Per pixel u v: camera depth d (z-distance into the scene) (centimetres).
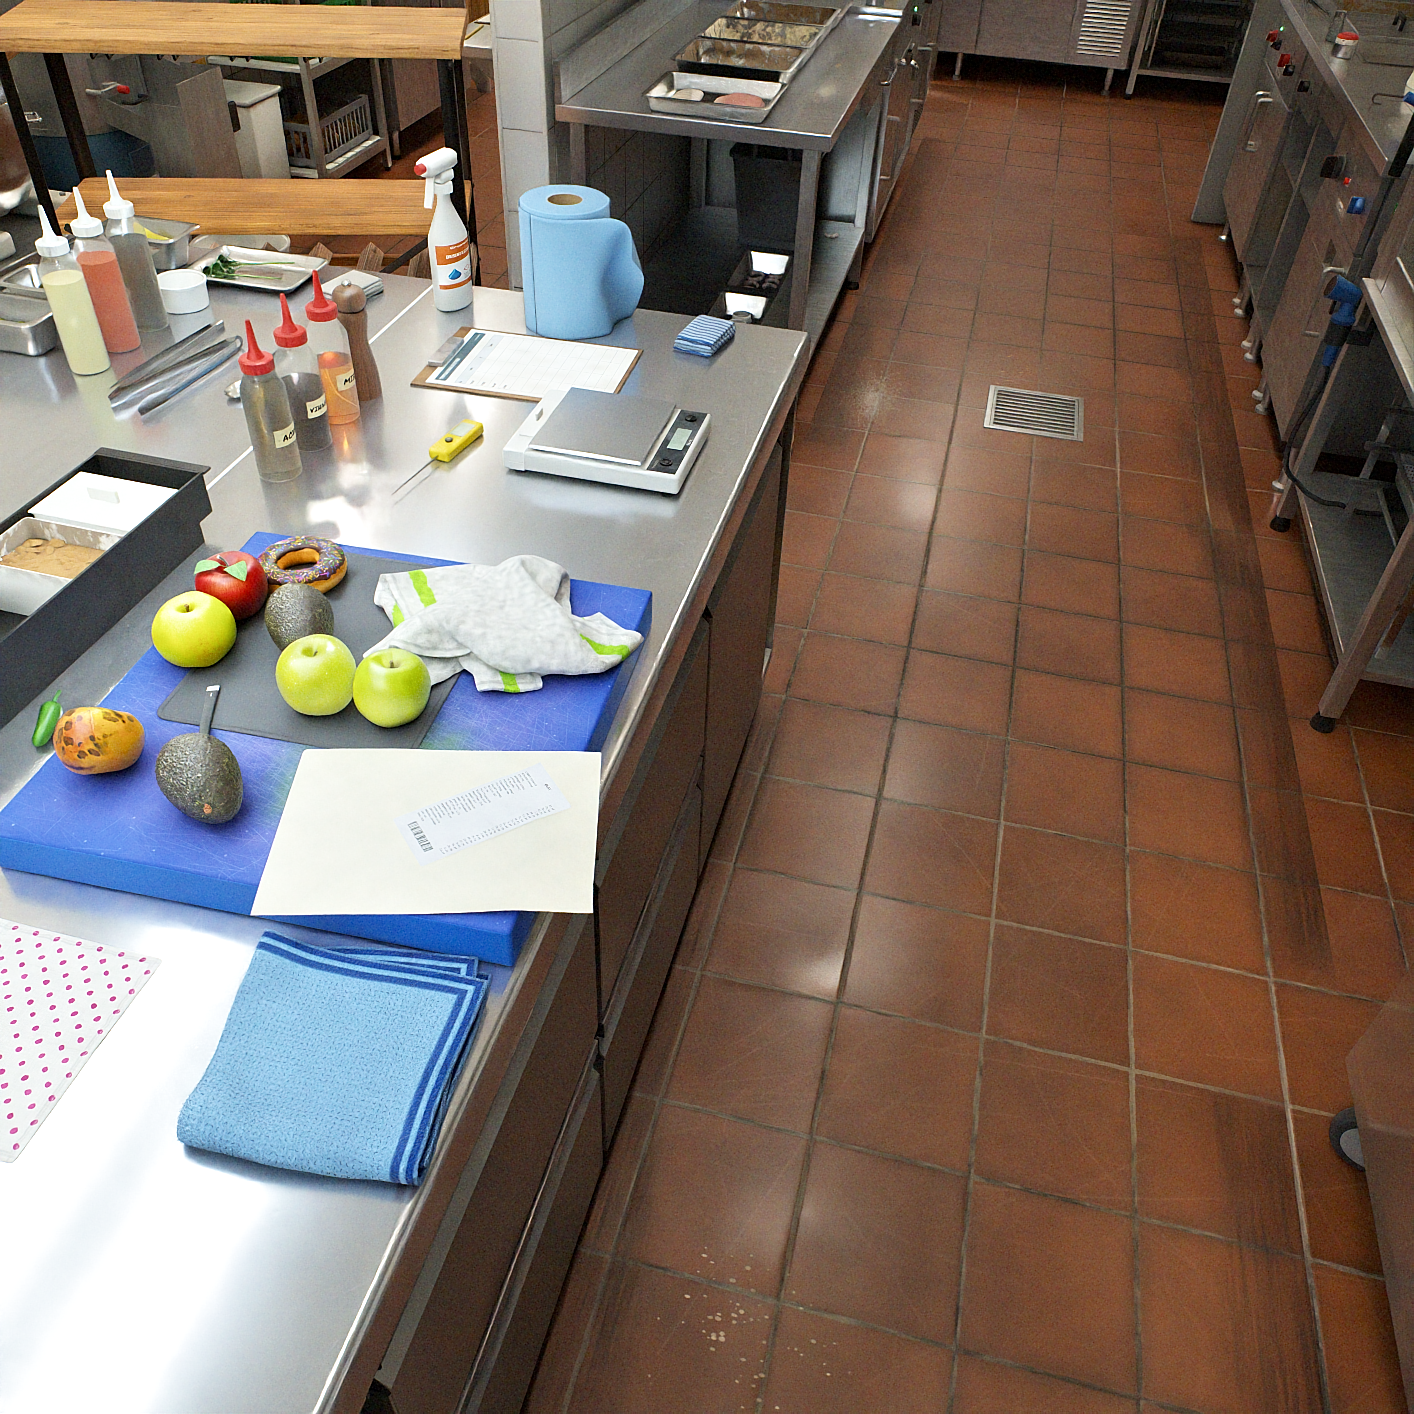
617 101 301.3
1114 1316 167.0
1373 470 353.7
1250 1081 196.1
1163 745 257.8
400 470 171.0
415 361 197.5
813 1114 188.6
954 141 589.7
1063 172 558.9
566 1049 133.7
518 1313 135.2
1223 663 280.5
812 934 215.5
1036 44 652.7
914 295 440.6
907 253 472.4
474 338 203.9
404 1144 91.1
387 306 213.7
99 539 143.4
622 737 130.4
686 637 150.8
